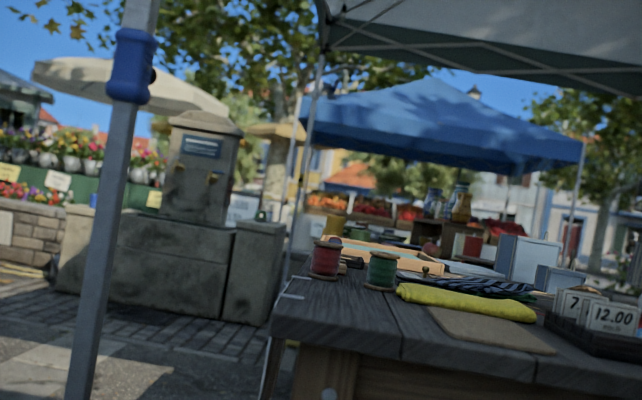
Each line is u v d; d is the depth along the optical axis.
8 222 4.806
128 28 0.692
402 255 1.623
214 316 3.961
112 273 3.989
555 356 0.642
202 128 4.433
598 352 0.677
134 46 0.690
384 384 0.671
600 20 3.279
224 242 3.958
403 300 0.875
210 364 2.976
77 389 0.704
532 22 3.401
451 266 1.525
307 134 3.688
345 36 3.548
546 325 0.834
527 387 0.665
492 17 3.428
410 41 3.696
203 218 4.473
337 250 0.953
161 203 4.484
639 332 0.796
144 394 2.419
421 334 0.636
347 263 1.218
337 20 3.706
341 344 0.615
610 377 0.608
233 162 4.565
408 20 3.612
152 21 0.708
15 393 2.211
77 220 4.010
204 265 3.964
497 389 0.666
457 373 0.668
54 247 4.793
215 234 3.959
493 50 3.649
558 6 3.230
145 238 3.978
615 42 3.451
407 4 3.466
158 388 2.515
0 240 4.810
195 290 3.968
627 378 0.607
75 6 6.261
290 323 0.617
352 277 1.054
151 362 2.848
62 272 4.018
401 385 0.670
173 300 3.975
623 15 3.213
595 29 3.362
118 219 0.718
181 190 4.477
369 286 0.933
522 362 0.608
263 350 3.444
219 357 3.128
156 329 3.483
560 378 0.610
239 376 2.863
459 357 0.610
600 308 0.717
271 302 4.444
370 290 0.920
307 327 0.616
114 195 0.700
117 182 0.700
